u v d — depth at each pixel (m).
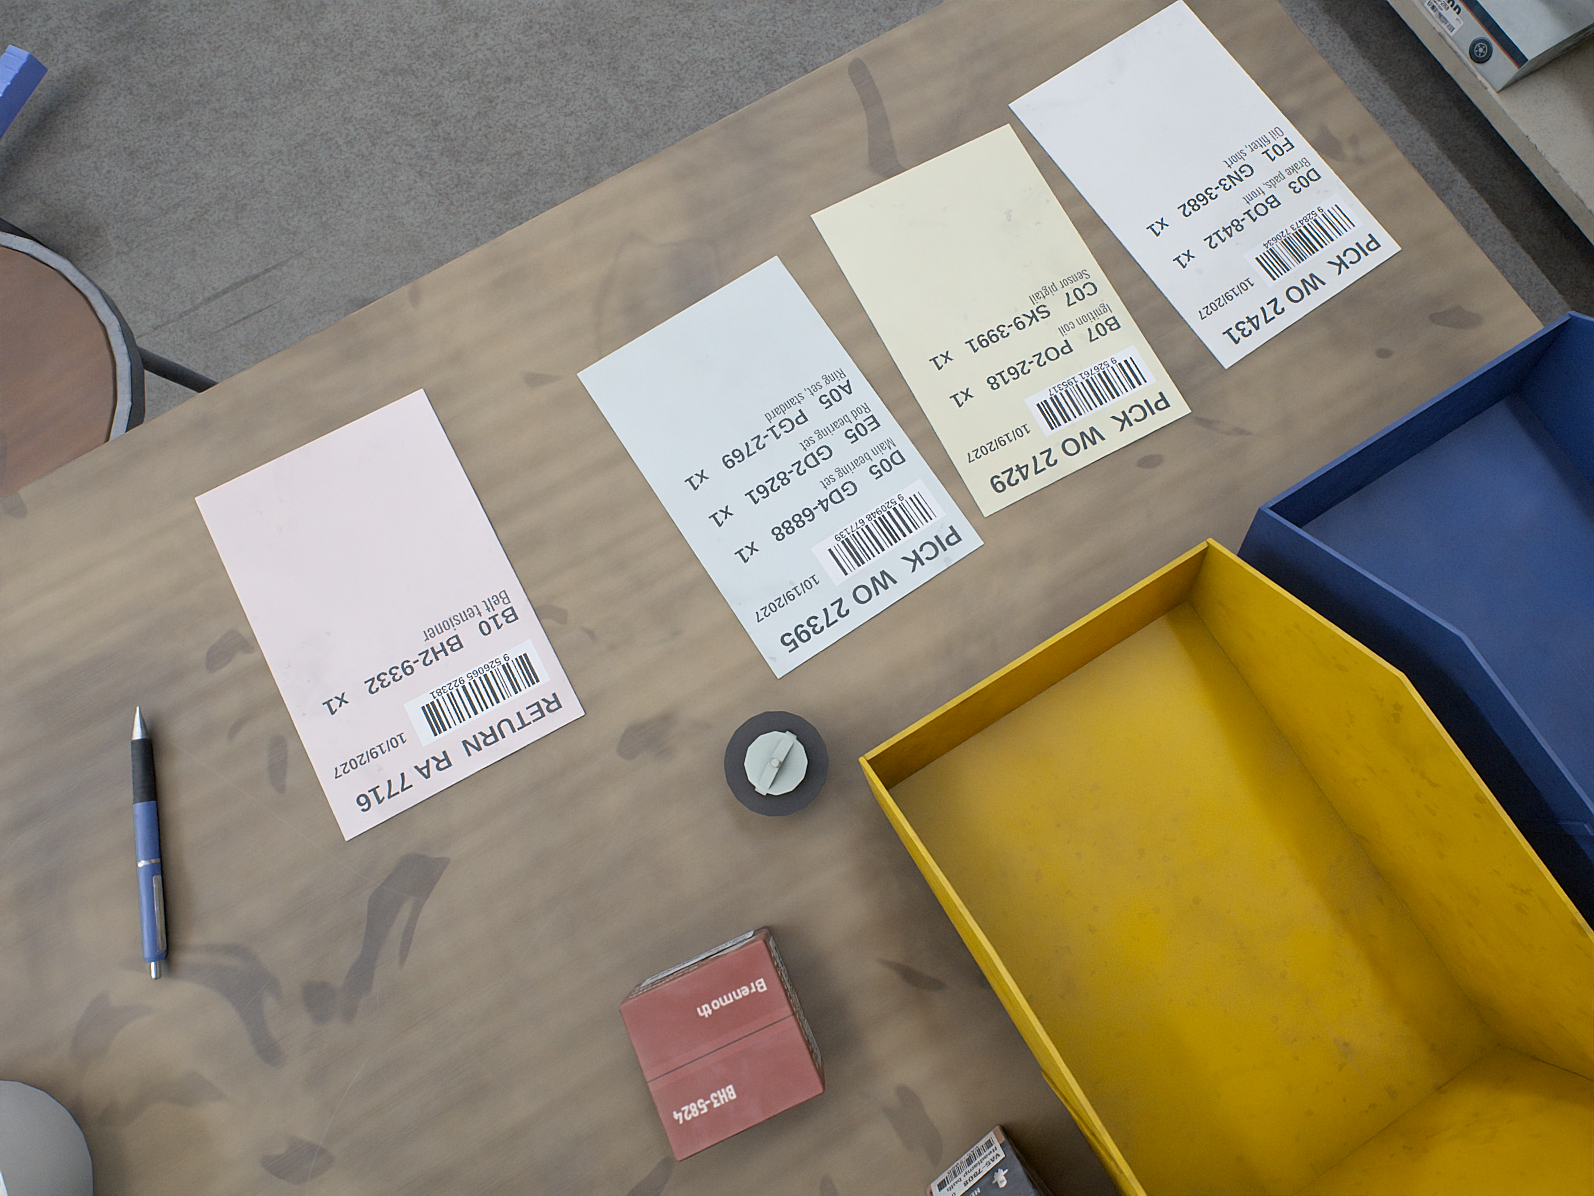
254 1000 0.481
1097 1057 0.479
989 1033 0.484
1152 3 0.606
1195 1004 0.484
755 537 0.532
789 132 0.583
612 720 0.512
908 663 0.520
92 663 0.513
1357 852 0.500
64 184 1.558
